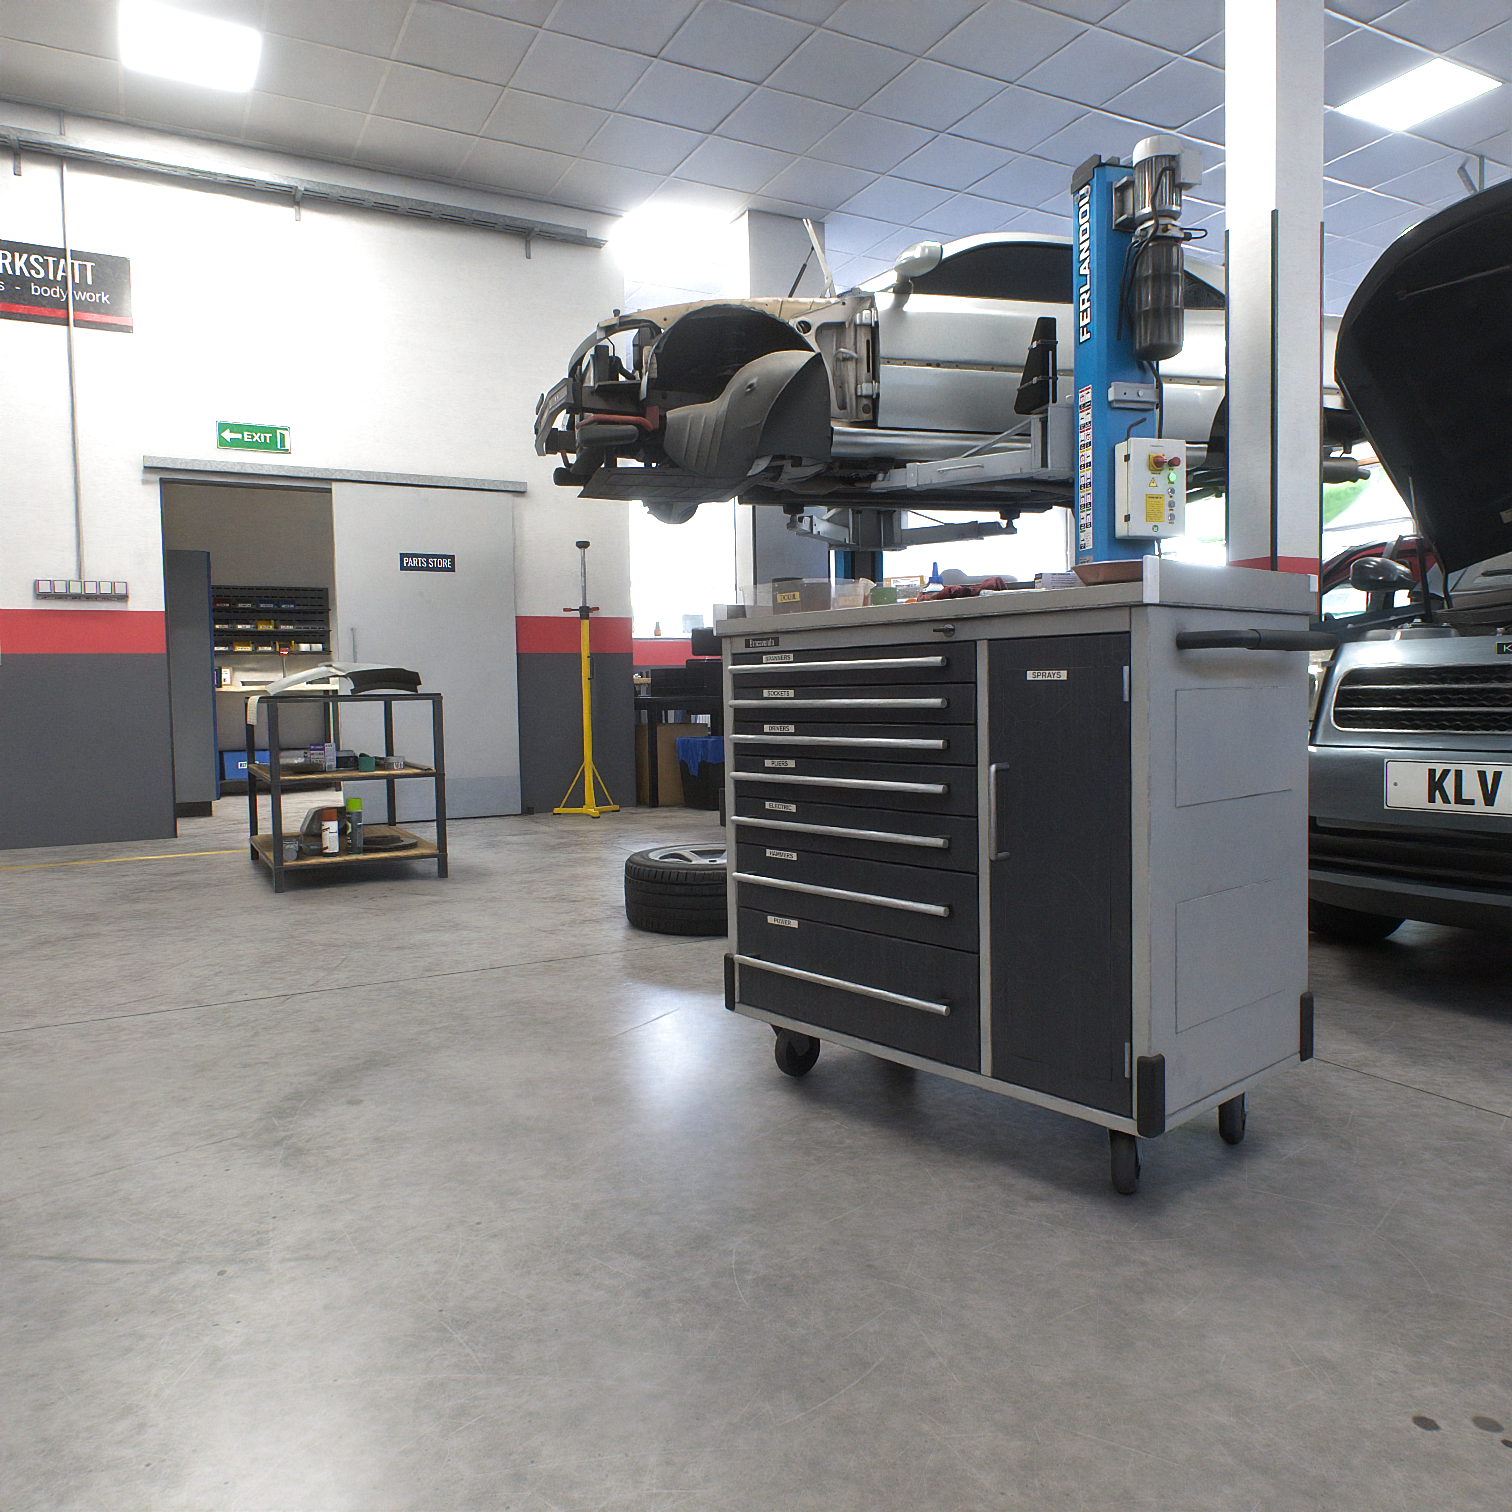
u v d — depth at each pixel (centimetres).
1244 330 484.9
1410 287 306.4
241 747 990.3
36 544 627.2
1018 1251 160.4
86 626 639.5
